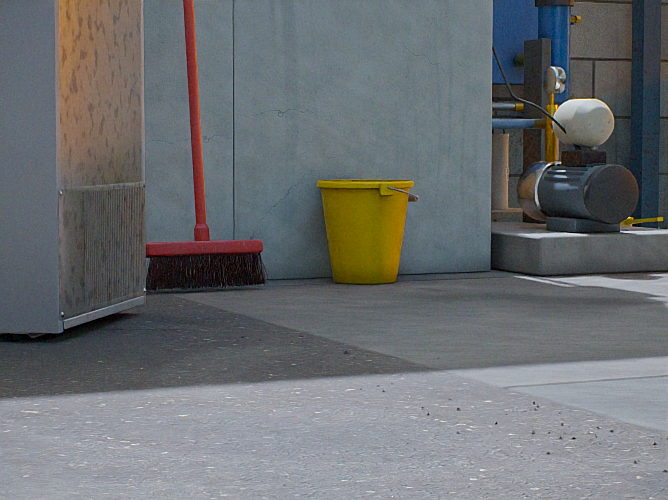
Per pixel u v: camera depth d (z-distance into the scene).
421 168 4.066
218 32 3.826
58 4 2.679
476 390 2.206
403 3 4.017
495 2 4.781
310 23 3.920
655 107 5.849
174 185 3.806
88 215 2.832
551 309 3.252
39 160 2.685
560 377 2.326
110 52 2.941
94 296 2.872
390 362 2.481
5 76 2.686
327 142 3.958
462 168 4.113
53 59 2.668
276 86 3.894
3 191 2.700
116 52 2.974
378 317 3.105
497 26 4.789
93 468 1.678
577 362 2.482
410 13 4.027
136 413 2.014
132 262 3.076
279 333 2.849
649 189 5.861
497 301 3.411
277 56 3.891
